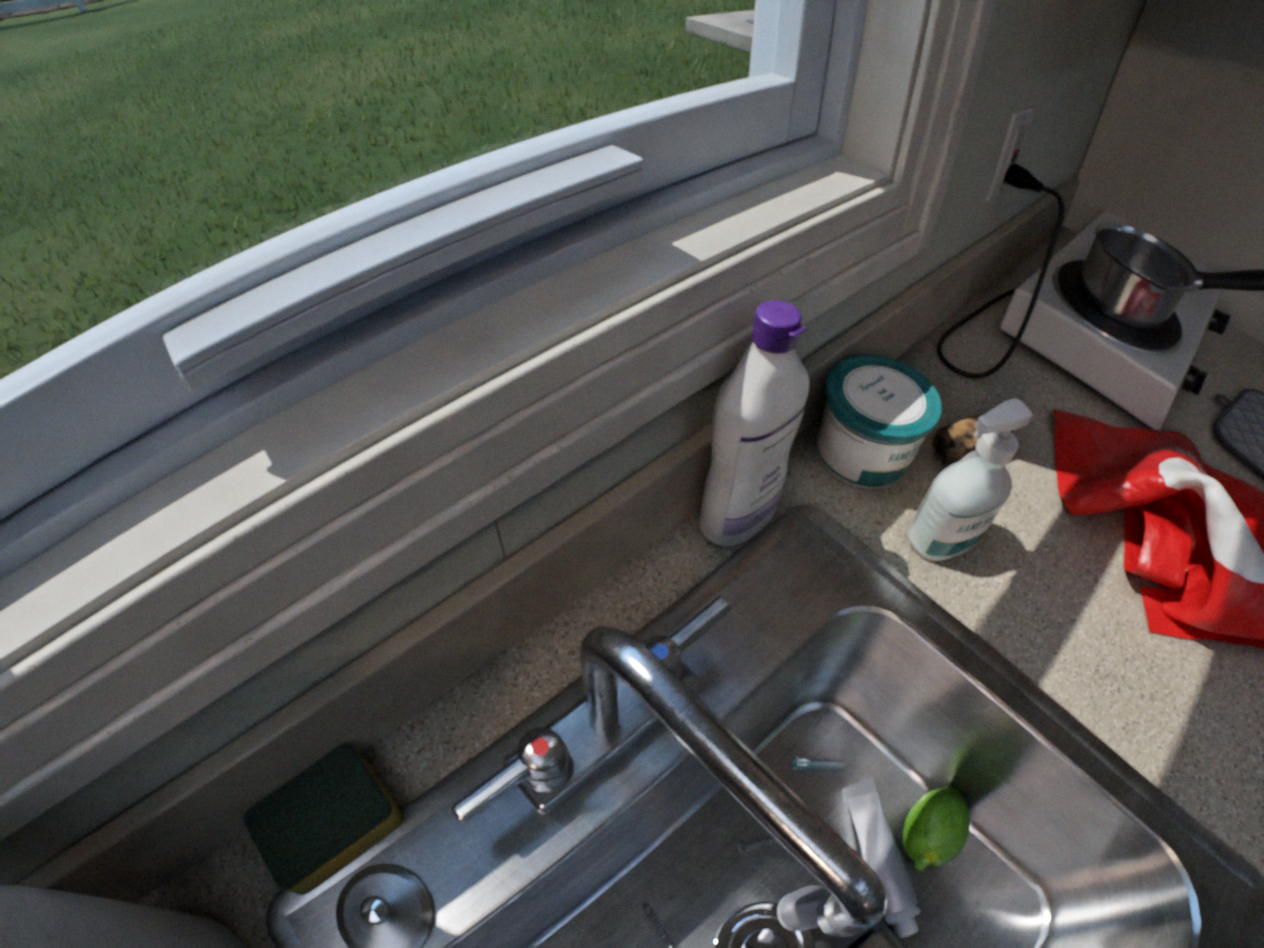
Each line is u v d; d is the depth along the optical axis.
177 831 0.356
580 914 0.522
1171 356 0.642
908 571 0.553
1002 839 0.528
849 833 0.561
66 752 0.267
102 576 0.261
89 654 0.255
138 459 0.289
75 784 0.276
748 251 0.433
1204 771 0.412
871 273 0.554
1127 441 0.647
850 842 0.555
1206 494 0.470
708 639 0.514
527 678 0.496
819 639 0.533
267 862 0.369
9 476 0.253
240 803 0.387
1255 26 0.659
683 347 0.434
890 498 0.606
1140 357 0.638
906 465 0.595
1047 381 0.718
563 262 0.404
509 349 0.357
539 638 0.518
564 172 0.363
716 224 0.445
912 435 0.546
